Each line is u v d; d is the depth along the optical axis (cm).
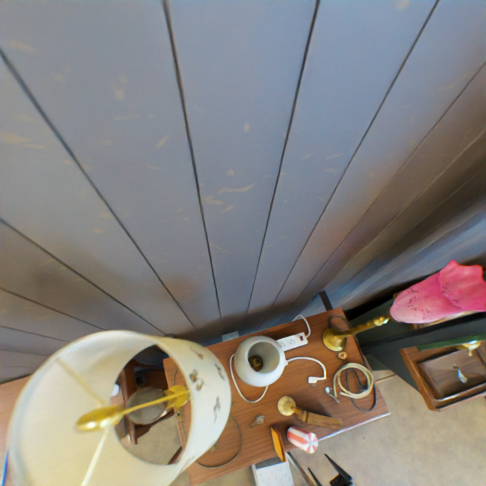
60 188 21.6
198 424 18.7
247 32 15.5
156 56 15.3
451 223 61.0
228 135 21.6
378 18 16.9
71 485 19.4
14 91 14.9
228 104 19.2
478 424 149.3
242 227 35.6
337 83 20.2
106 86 16.0
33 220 23.9
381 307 130.9
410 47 19.3
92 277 36.2
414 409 150.6
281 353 36.7
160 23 14.0
